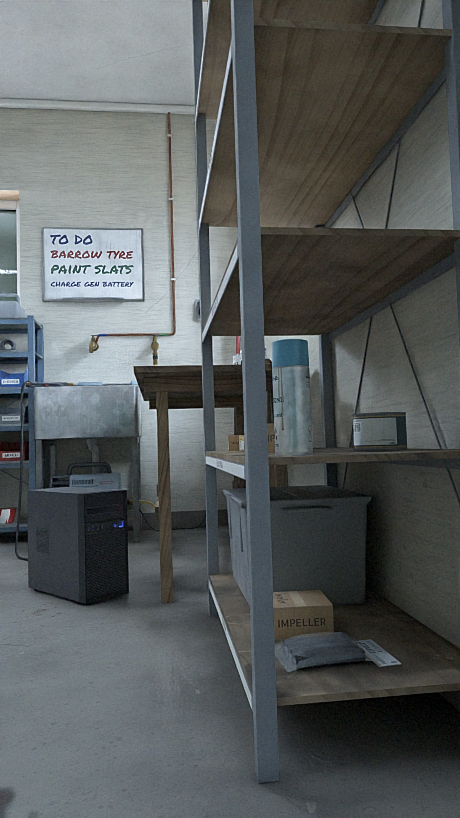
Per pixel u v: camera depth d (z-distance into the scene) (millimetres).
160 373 1976
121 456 3581
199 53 1842
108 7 2873
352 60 1055
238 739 1021
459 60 996
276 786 879
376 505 1496
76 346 3586
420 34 992
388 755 955
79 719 1115
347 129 1290
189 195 3725
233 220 1799
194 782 896
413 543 1281
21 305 3560
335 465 1819
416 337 1242
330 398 1830
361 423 1111
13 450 3476
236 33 951
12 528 3205
